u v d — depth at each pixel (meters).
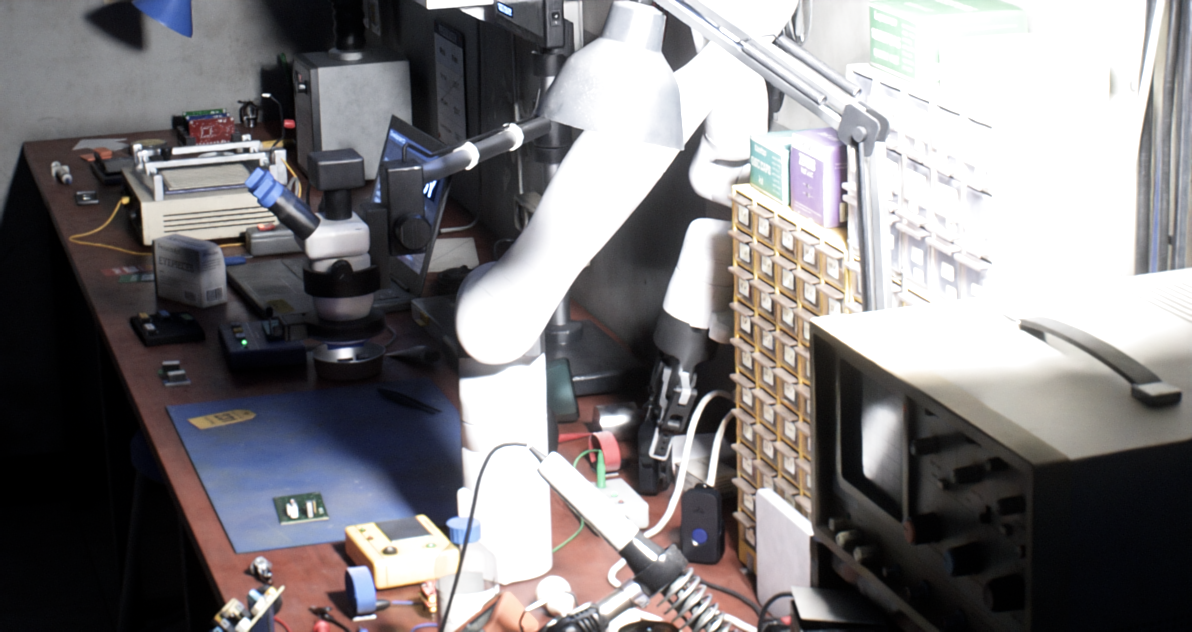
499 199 4.078
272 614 2.199
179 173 4.195
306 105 4.501
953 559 1.538
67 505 5.061
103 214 4.307
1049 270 1.994
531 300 2.515
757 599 2.508
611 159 2.497
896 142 2.173
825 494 1.784
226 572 2.617
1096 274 2.008
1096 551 1.461
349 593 2.517
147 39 5.020
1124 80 2.062
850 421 1.749
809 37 2.732
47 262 5.014
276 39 5.105
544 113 2.082
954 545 1.581
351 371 3.296
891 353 1.673
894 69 2.180
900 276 2.162
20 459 5.048
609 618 2.091
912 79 2.142
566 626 2.068
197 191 4.093
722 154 2.683
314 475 2.918
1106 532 1.461
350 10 4.503
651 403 2.844
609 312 3.532
